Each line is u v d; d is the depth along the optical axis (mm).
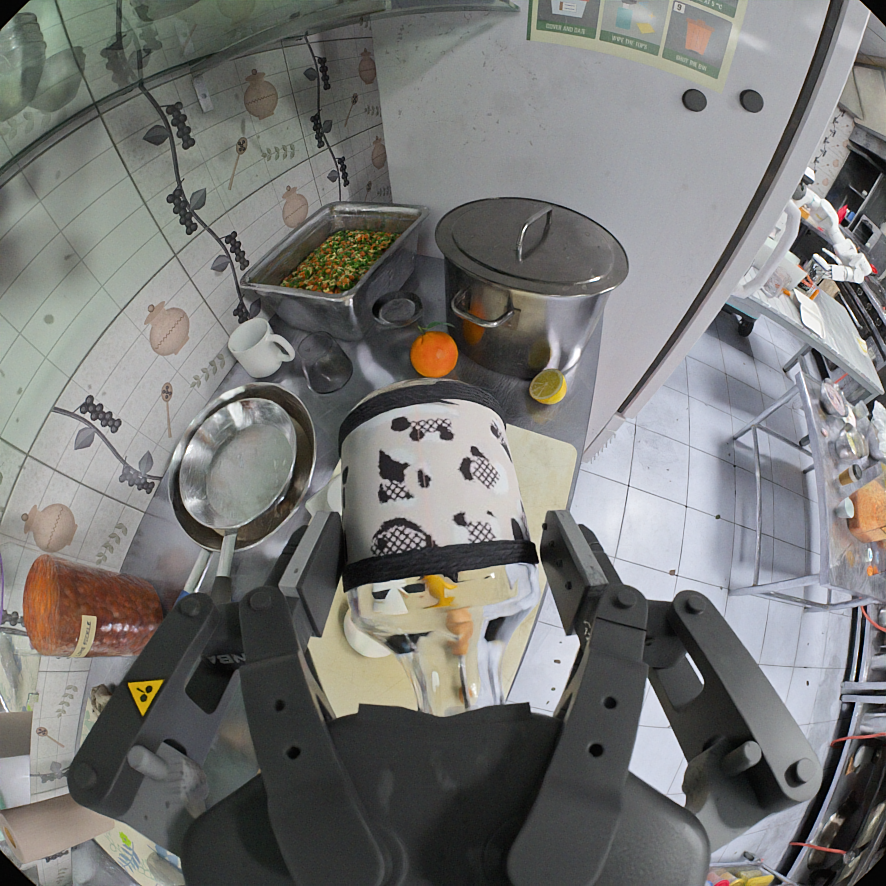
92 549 348
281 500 455
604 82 286
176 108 227
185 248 389
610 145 380
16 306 161
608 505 1311
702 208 391
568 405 519
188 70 195
